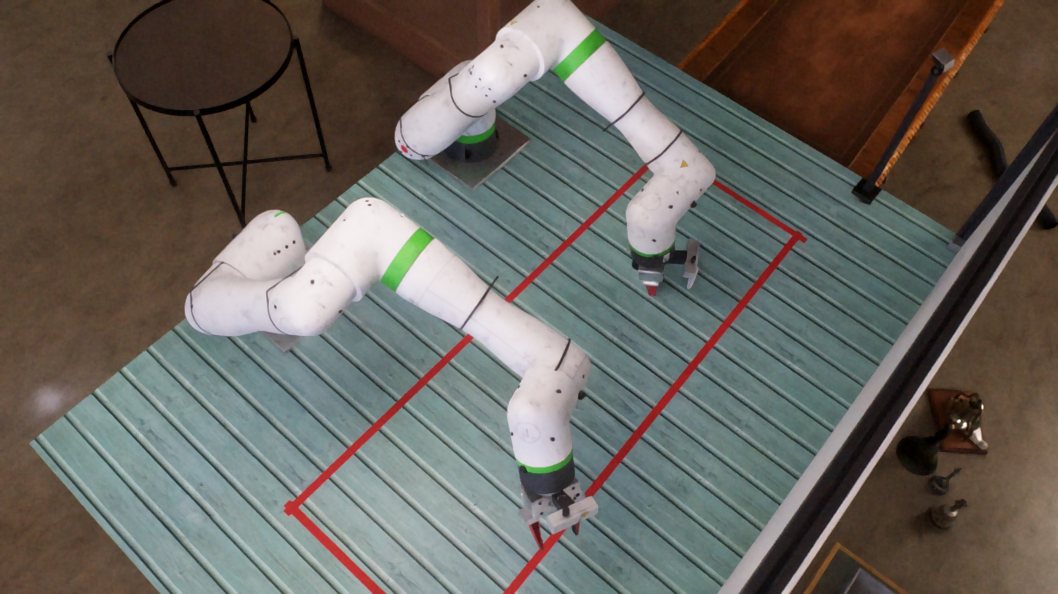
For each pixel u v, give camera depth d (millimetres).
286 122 3457
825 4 2818
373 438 1823
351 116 3484
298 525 1718
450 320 1519
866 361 1956
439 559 1689
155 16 2809
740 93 2580
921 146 3482
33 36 3699
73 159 3325
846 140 2488
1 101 3485
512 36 1660
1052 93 3677
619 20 3845
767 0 2819
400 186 2196
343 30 3762
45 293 2991
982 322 3030
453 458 1804
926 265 2107
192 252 3102
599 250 2104
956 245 2111
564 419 1420
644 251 1817
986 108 3613
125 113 3463
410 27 3505
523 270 2066
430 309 1513
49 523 2554
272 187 3274
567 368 1478
